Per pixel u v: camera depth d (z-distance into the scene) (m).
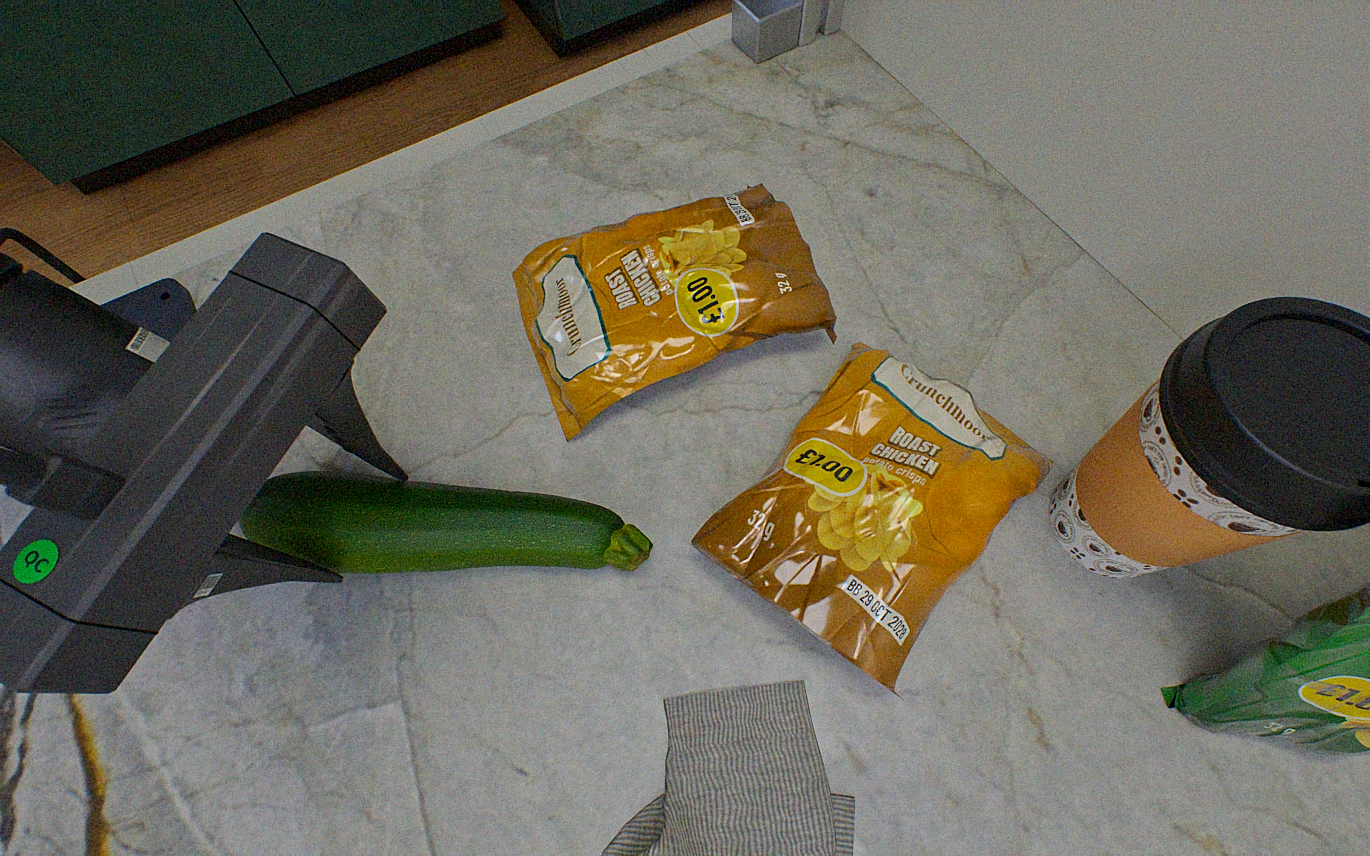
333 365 0.200
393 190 0.485
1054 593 0.362
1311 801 0.321
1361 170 0.307
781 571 0.323
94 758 0.333
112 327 0.232
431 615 0.360
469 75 1.571
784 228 0.409
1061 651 0.350
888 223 0.469
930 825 0.318
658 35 1.624
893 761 0.329
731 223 0.412
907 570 0.324
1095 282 0.447
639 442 0.401
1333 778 0.325
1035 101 0.432
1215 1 0.322
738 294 0.383
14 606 0.159
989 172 0.488
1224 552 0.294
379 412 0.411
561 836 0.317
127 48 1.219
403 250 0.463
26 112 1.215
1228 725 0.320
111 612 0.165
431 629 0.357
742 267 0.387
